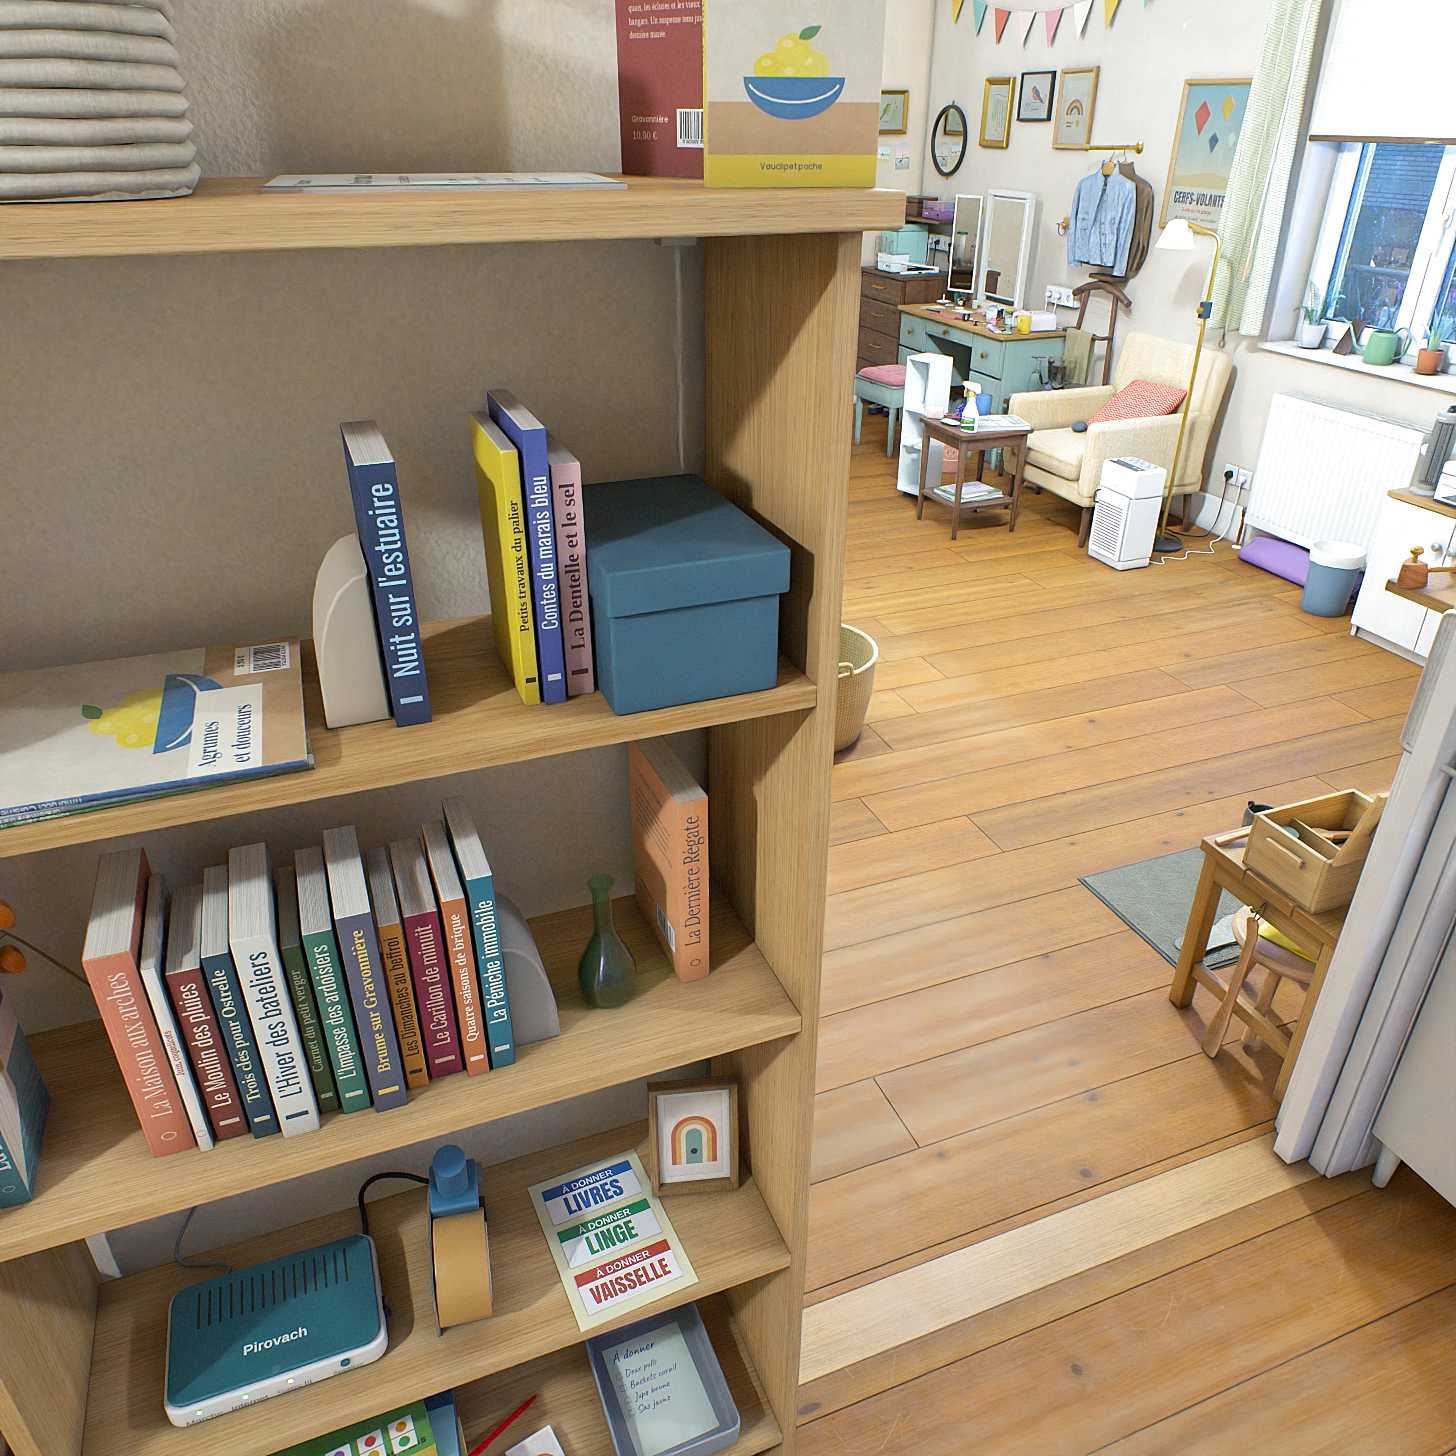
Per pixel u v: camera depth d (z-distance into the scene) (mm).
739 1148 1319
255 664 861
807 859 947
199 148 781
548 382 943
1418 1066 2024
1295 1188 2181
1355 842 2080
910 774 3537
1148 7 5404
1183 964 2575
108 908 840
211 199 587
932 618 4626
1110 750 3675
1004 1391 1832
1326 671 4202
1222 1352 1891
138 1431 1036
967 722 3840
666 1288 1162
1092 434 5097
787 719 933
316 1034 889
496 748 783
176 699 811
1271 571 5070
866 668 3520
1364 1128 2157
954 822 3299
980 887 3023
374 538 733
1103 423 5095
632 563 774
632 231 627
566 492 771
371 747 777
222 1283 1131
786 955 1040
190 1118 876
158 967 820
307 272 840
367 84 800
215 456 875
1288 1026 2567
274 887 921
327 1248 1166
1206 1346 1900
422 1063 943
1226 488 5482
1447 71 4120
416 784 1072
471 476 956
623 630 785
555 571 786
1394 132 4348
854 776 3525
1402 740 1830
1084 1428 1781
